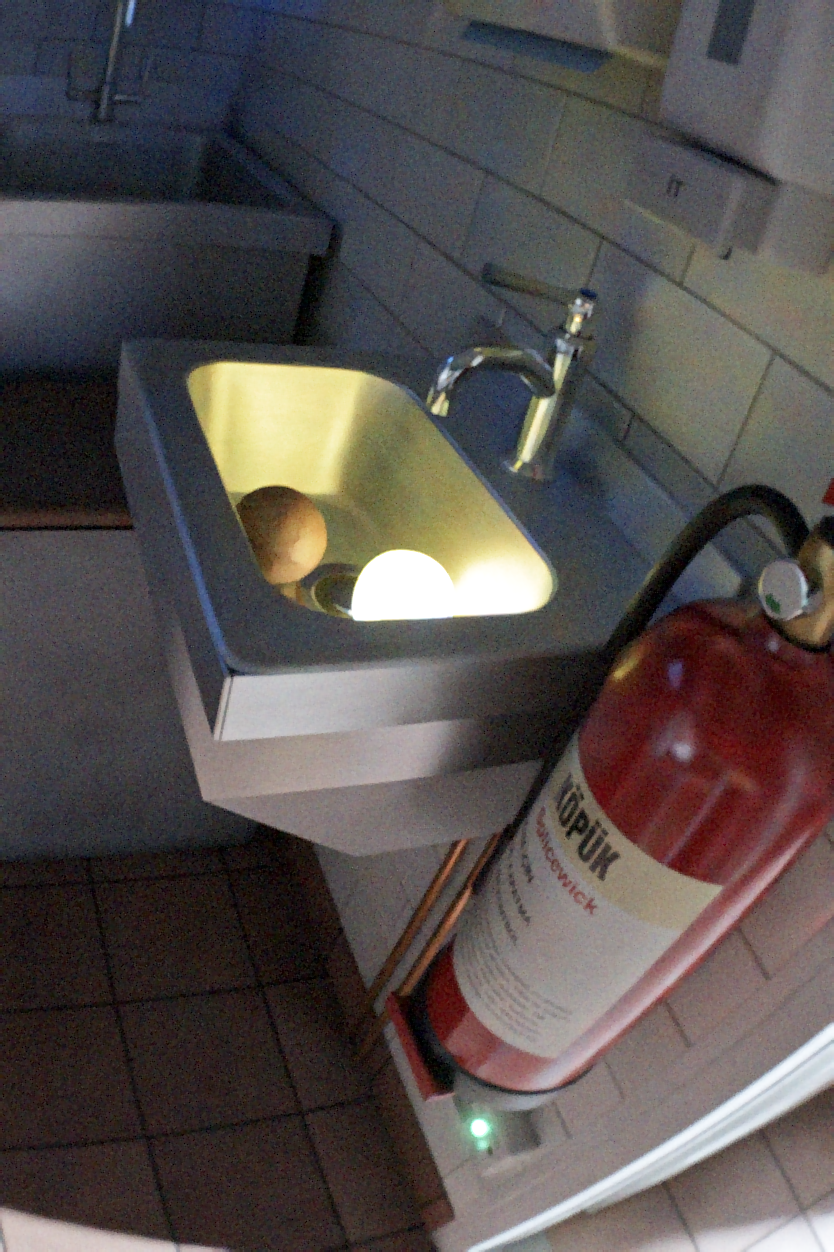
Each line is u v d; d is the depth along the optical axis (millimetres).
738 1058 477
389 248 991
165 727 1122
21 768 1101
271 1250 820
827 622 346
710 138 406
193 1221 837
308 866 1256
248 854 1337
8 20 1375
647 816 373
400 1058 962
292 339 1220
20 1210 799
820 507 452
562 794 434
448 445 683
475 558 640
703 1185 925
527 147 718
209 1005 1106
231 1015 1100
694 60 403
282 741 467
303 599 683
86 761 1124
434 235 887
